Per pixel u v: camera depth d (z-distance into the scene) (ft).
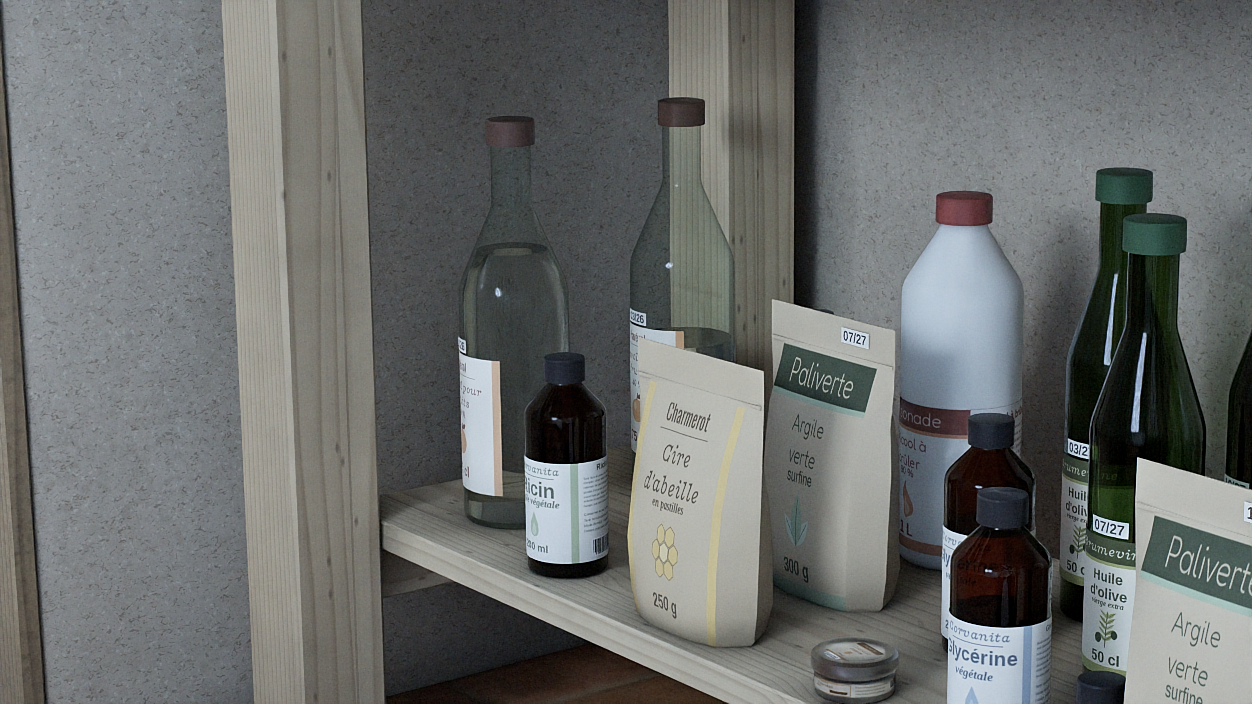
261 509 6.163
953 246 5.667
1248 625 4.147
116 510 6.376
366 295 6.059
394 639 6.944
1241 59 5.706
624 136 7.118
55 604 6.321
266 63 5.828
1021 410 5.784
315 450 6.049
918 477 5.759
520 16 6.837
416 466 6.889
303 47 5.842
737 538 5.232
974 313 5.629
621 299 7.210
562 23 6.923
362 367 6.087
